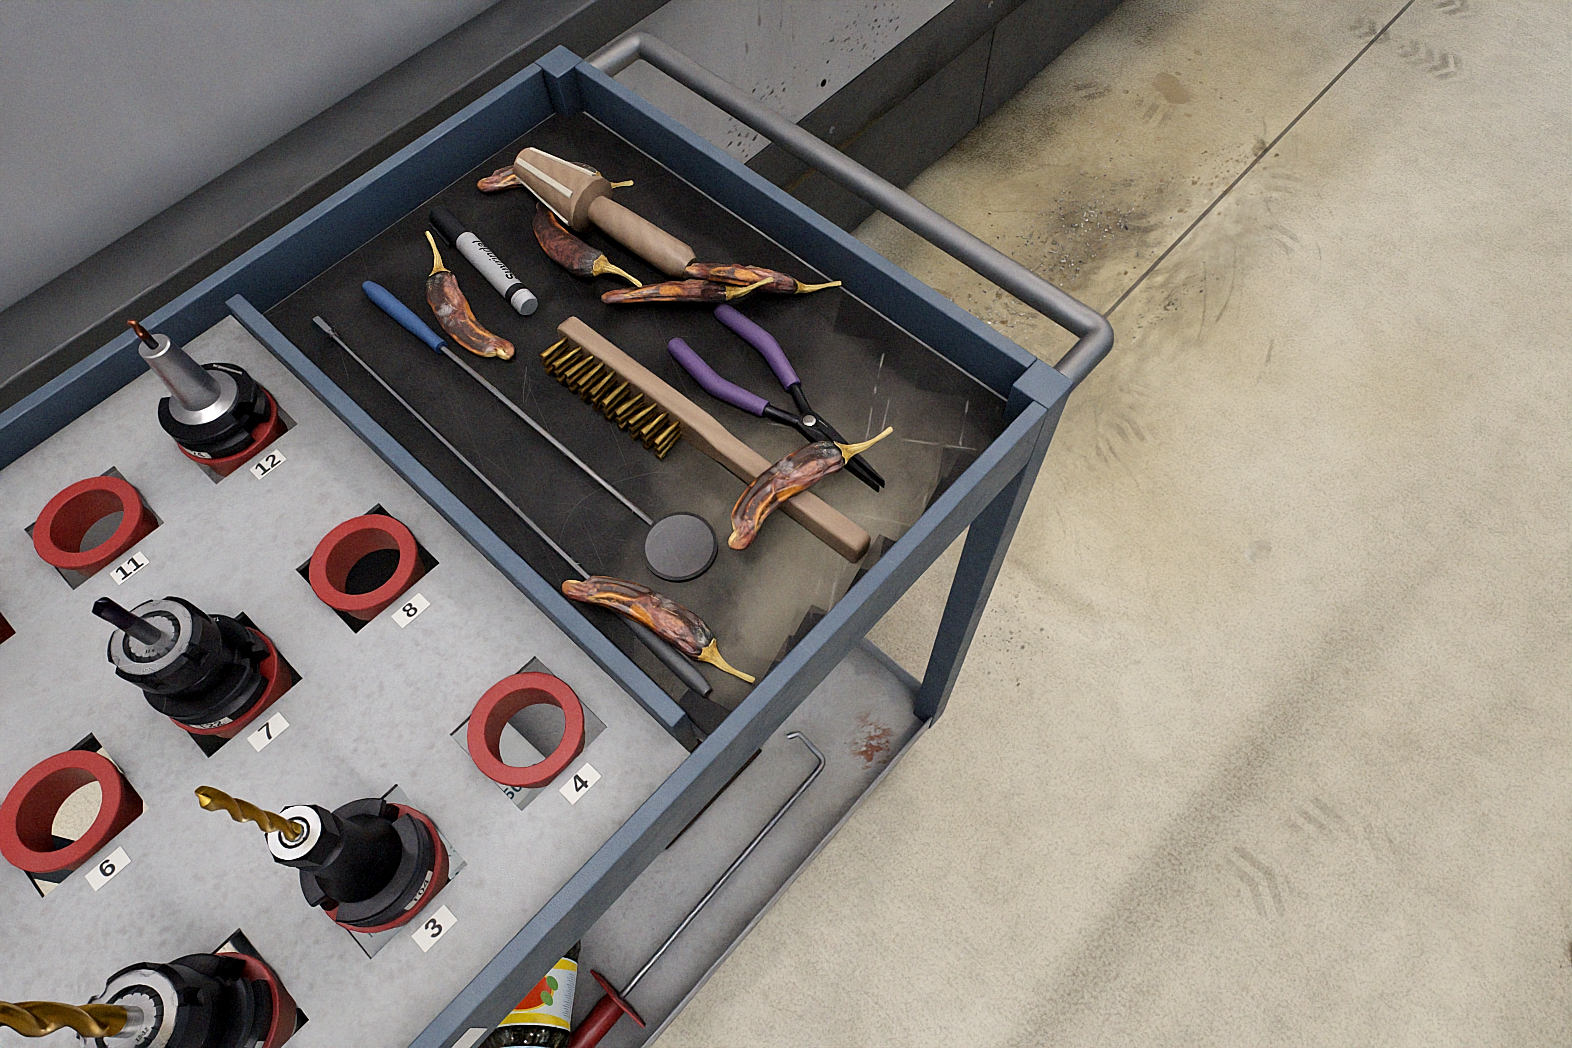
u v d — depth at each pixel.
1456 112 2.009
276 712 0.588
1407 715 1.433
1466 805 1.373
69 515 0.656
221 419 0.647
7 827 0.552
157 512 0.654
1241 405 1.690
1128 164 1.961
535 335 0.732
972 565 0.879
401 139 0.870
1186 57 2.104
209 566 0.634
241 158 0.844
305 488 0.660
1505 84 2.044
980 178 1.952
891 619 1.521
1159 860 1.348
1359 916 1.309
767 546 0.646
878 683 1.329
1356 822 1.365
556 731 1.308
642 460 0.679
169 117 0.781
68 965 0.525
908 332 0.729
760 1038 1.258
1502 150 1.956
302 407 0.690
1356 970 1.279
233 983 0.489
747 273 0.709
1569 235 1.850
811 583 0.633
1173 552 1.563
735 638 0.617
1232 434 1.663
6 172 0.719
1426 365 1.720
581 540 0.651
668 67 0.845
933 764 1.415
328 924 0.532
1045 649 1.493
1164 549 1.566
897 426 0.688
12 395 0.750
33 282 0.779
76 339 0.761
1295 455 1.641
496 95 0.795
